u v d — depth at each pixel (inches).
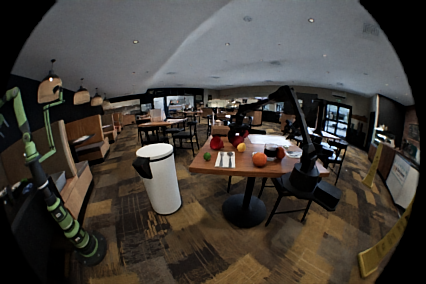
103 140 96.30
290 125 27.90
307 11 21.66
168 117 159.57
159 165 36.68
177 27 52.98
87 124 80.46
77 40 22.09
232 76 258.34
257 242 31.52
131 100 333.49
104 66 80.06
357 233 14.84
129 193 54.69
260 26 59.78
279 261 22.75
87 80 93.21
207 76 264.96
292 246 26.34
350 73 60.87
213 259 27.27
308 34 45.71
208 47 112.76
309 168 14.21
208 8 35.30
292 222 36.07
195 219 43.13
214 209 48.26
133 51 73.41
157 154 35.77
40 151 18.05
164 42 71.65
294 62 114.45
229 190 60.15
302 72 140.98
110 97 274.88
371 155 60.53
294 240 28.30
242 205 45.90
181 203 50.76
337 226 24.81
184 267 24.33
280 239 30.50
